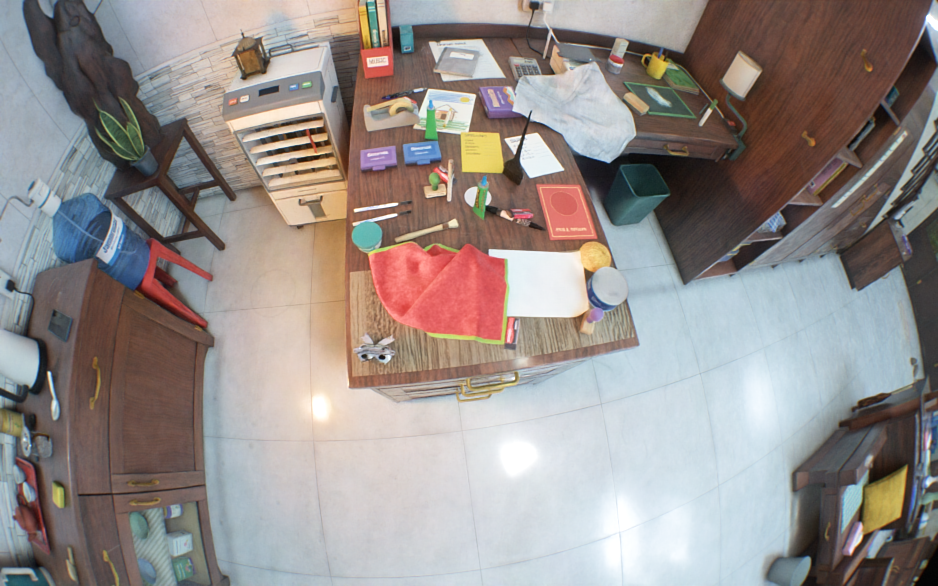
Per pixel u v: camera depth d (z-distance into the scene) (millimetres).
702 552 922
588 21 1076
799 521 853
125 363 748
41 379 458
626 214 1539
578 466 1169
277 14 911
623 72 1089
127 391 734
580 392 1302
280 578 918
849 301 1478
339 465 1164
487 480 1154
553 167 828
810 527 803
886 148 439
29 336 517
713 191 1223
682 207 1465
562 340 638
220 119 1272
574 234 741
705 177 1259
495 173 814
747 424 1185
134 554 477
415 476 1158
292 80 912
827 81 475
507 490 1136
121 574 379
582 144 952
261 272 1510
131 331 809
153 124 1024
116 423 641
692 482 1094
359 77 999
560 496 1118
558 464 1176
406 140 860
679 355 1361
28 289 566
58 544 261
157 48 836
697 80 1137
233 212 1663
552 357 625
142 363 838
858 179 655
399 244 719
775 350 1347
